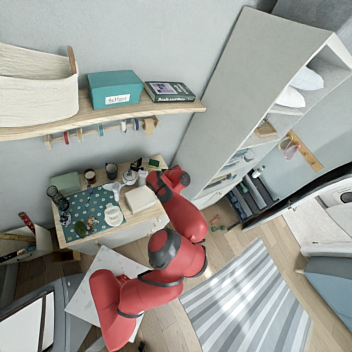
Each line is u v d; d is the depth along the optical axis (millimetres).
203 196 1385
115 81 469
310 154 1177
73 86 374
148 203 934
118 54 505
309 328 1562
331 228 2753
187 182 758
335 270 1596
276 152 1532
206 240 1904
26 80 291
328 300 1662
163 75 694
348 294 1495
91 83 432
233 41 597
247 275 1734
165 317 1267
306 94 845
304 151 1223
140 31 464
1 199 790
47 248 1204
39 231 1163
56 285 728
